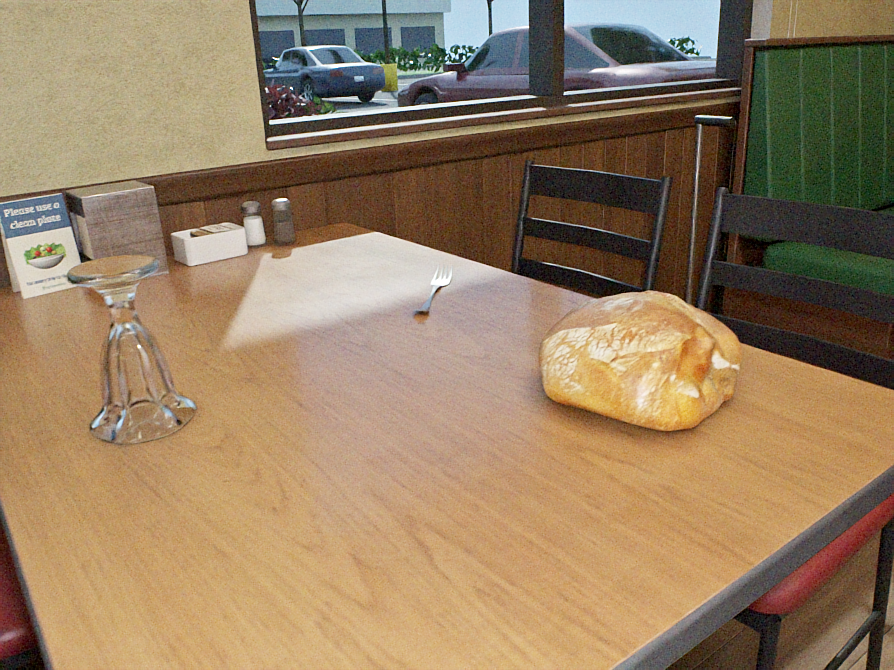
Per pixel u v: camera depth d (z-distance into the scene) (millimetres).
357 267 1261
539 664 436
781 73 2259
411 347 912
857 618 1454
